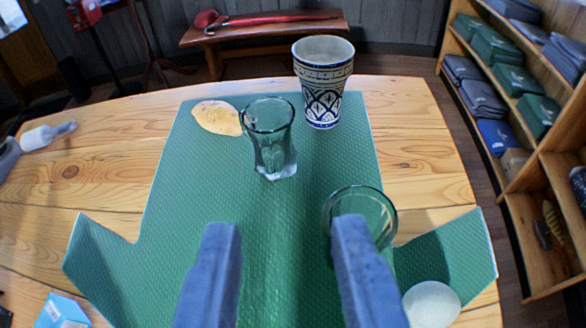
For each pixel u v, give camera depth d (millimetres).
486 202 1283
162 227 373
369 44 2087
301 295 308
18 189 445
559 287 678
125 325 285
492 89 1522
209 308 63
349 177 402
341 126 463
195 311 61
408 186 387
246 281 323
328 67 347
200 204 393
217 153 448
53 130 500
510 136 1349
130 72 2262
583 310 703
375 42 2066
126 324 285
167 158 451
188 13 1860
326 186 396
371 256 76
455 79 1667
